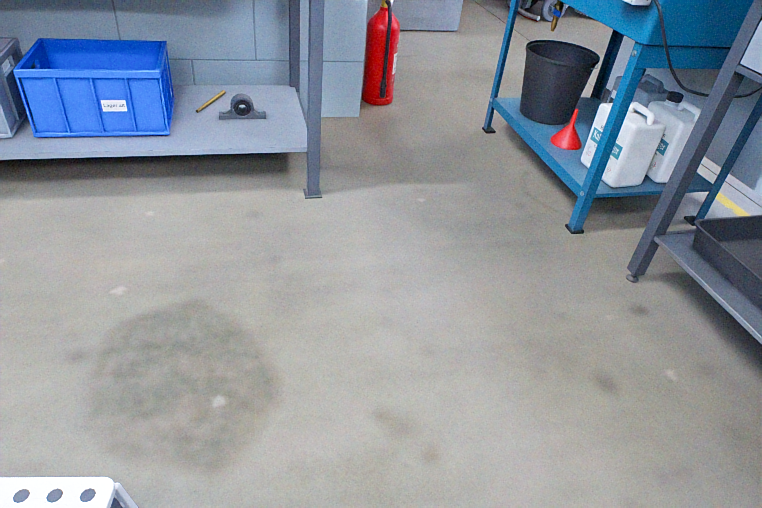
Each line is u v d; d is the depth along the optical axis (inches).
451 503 42.12
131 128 69.51
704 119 54.04
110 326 53.13
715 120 53.58
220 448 43.98
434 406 49.20
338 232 69.07
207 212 69.86
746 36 49.01
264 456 43.78
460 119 100.99
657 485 45.00
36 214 66.19
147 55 74.72
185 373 49.52
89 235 63.94
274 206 72.38
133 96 67.17
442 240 69.80
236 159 81.39
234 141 71.66
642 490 44.52
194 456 43.22
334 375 50.93
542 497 43.22
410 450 45.44
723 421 50.91
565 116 86.89
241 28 84.08
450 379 51.85
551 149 80.16
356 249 66.61
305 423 46.55
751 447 48.88
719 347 58.82
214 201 72.00
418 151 89.05
